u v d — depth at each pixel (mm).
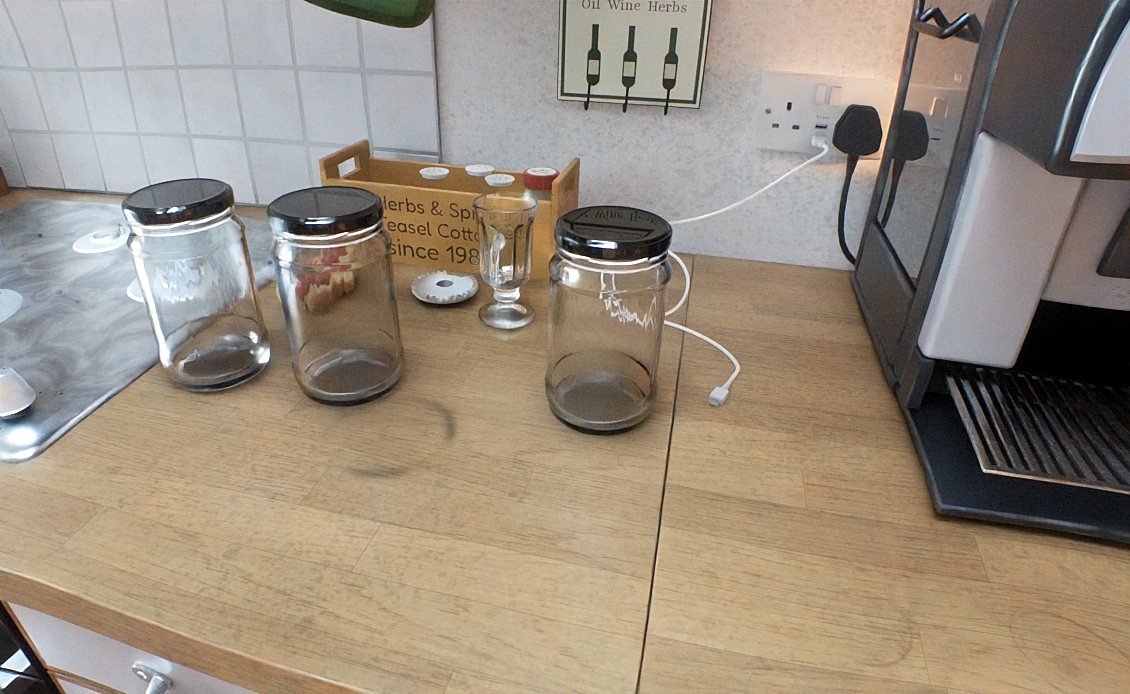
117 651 430
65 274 754
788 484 470
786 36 702
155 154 975
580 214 481
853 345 644
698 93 742
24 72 963
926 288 504
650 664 347
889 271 608
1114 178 326
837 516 443
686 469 482
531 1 751
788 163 766
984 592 383
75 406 525
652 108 775
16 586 391
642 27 723
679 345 639
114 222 905
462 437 510
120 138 977
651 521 437
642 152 802
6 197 1035
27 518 422
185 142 952
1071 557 405
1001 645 350
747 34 712
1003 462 404
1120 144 312
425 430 517
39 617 441
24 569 385
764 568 404
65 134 1001
